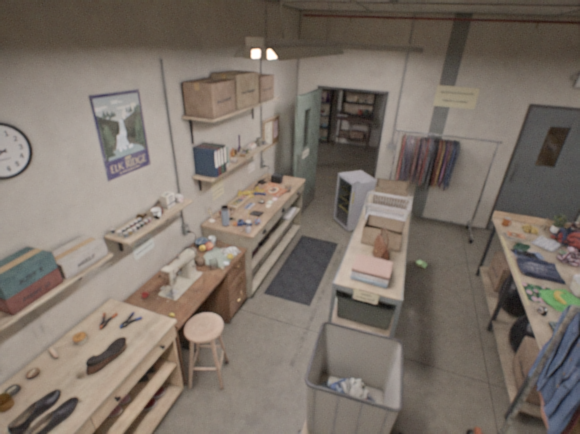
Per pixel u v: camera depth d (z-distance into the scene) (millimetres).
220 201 4082
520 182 5311
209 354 3300
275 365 3221
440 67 5006
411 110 5395
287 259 4765
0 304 1768
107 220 2519
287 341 3482
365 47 3884
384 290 2766
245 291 3862
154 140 2823
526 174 5234
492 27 4601
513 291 3649
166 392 2829
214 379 3063
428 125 5408
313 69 5623
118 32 2299
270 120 5015
